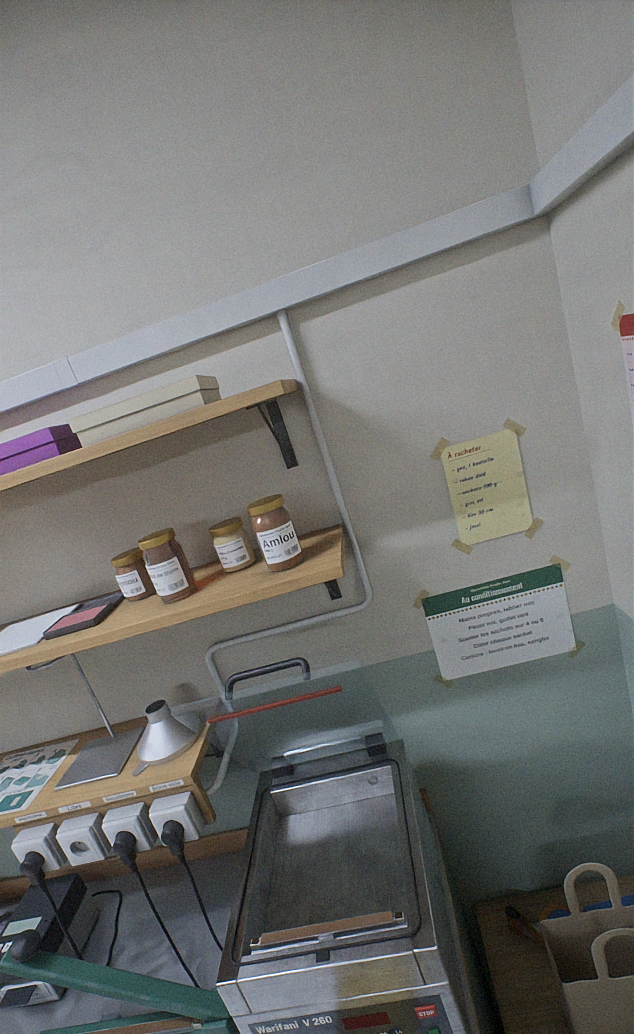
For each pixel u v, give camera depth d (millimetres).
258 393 721
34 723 1209
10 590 1108
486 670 1098
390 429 963
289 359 935
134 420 767
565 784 1177
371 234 869
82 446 778
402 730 1158
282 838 1020
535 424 946
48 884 1186
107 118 840
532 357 912
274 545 833
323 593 1069
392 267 849
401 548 1031
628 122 540
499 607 1054
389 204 854
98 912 1221
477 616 1062
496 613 1058
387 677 1120
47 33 811
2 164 868
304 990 720
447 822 1227
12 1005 1015
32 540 1070
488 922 1235
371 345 921
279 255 886
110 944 1141
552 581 1031
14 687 1182
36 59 822
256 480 1006
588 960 997
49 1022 1021
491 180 836
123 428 770
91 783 998
